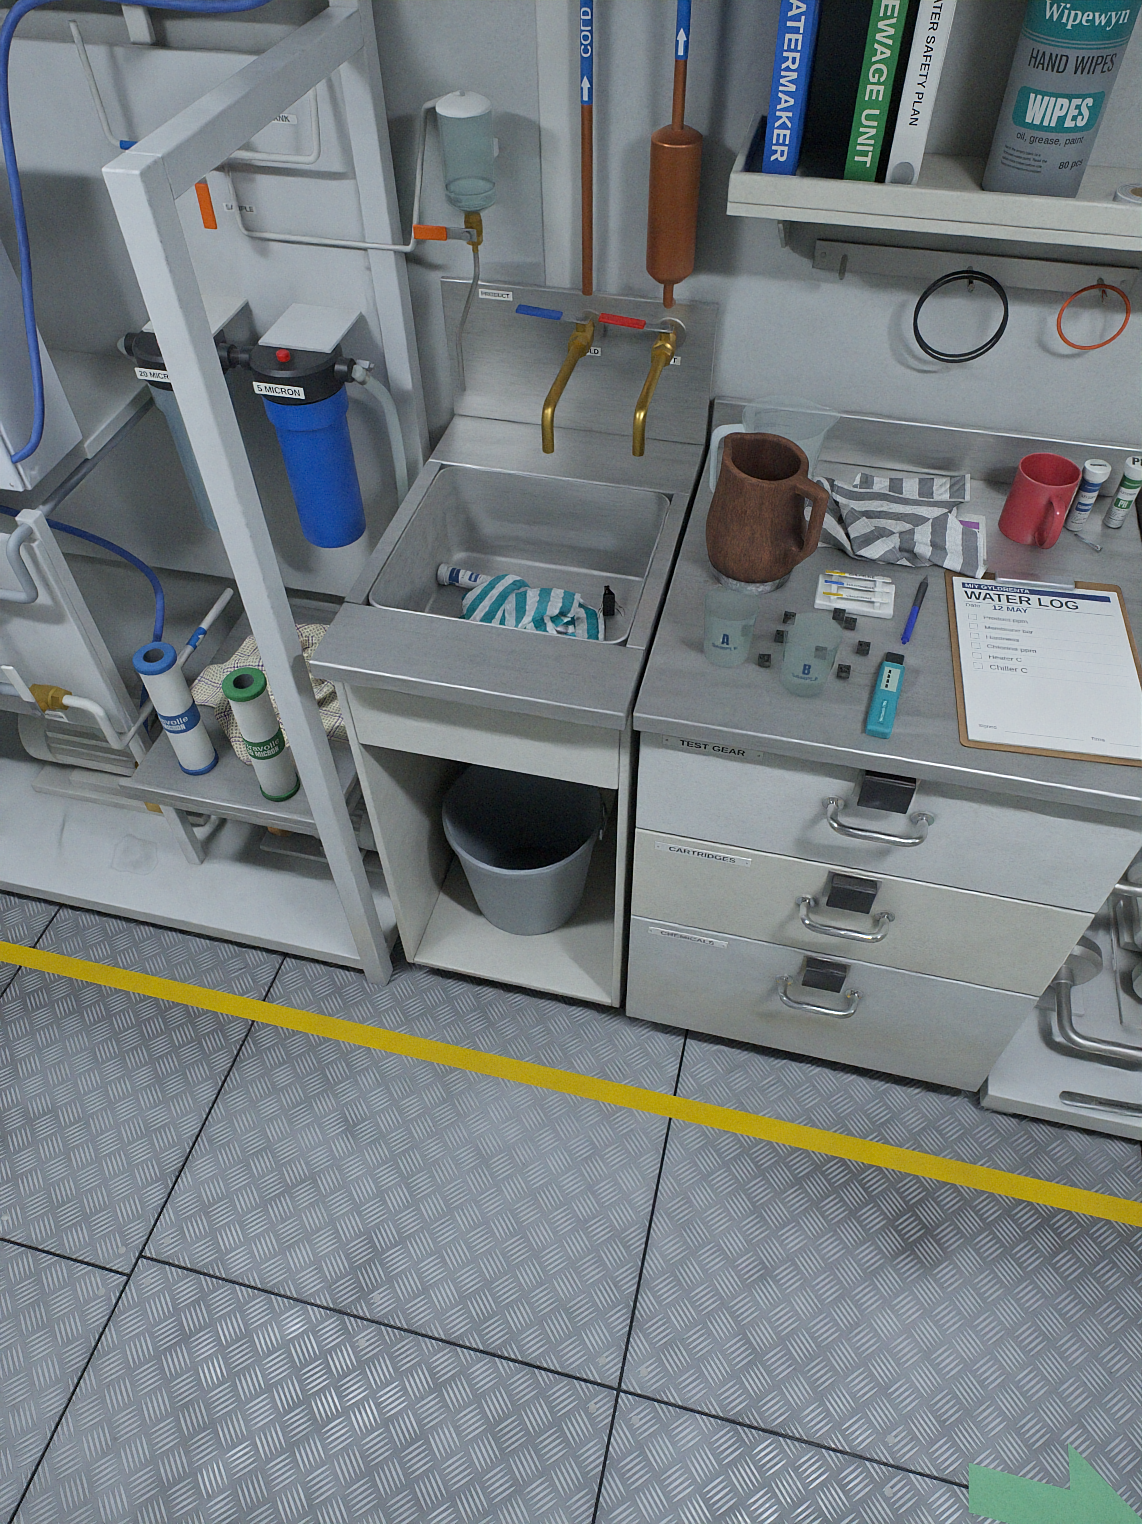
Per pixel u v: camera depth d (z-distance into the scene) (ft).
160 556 6.728
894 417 4.995
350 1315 5.398
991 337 4.636
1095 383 4.674
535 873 5.775
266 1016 6.489
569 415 5.385
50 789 7.251
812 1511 4.816
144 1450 5.002
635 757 4.695
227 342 5.409
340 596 6.851
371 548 6.234
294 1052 6.334
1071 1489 4.854
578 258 4.810
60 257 5.274
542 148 4.494
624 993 6.372
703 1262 5.526
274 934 6.539
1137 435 4.801
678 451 5.293
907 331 4.705
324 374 4.820
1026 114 3.606
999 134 3.738
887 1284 5.445
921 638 4.360
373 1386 5.168
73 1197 5.785
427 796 6.100
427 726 4.675
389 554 4.777
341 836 5.425
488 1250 5.578
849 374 4.917
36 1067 6.290
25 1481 4.926
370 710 4.688
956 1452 4.958
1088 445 4.835
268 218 4.855
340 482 5.286
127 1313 5.397
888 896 4.701
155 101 4.580
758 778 4.323
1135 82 3.838
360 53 4.207
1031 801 4.040
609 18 4.089
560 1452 4.978
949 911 4.675
